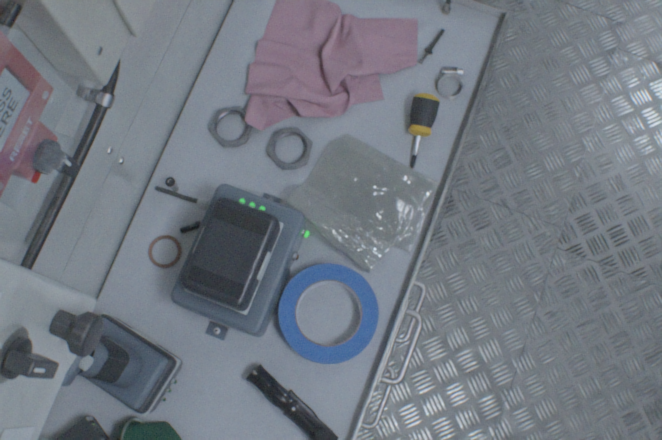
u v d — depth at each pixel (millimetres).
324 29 973
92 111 718
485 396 1764
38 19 509
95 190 793
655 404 1751
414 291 1826
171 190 933
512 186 1882
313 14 978
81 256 820
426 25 979
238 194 864
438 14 983
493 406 1758
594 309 1807
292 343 861
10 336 415
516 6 2002
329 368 879
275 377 878
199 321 895
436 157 937
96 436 833
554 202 1871
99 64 585
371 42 960
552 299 1814
